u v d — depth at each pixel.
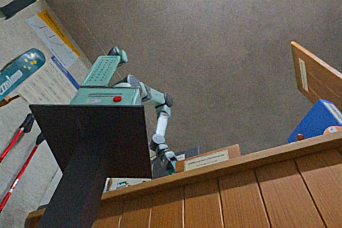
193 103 2.474
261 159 0.865
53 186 1.405
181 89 2.370
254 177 0.859
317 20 1.925
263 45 2.066
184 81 2.311
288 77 2.257
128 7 1.896
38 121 0.780
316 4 1.850
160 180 0.994
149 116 2.599
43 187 1.341
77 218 0.588
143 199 1.003
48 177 1.392
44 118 0.772
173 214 0.887
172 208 0.909
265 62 2.166
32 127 1.399
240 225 0.753
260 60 2.155
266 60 2.153
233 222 0.770
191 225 0.824
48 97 1.585
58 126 0.792
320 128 1.066
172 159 1.155
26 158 1.300
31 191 1.266
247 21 1.943
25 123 1.307
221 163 0.925
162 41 2.065
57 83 1.709
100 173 0.734
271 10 1.885
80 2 1.881
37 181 1.318
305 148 0.824
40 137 1.357
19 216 1.167
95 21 1.971
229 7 1.879
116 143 0.837
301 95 2.381
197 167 1.007
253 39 2.035
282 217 0.719
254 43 2.057
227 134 2.740
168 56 2.151
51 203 0.621
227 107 2.496
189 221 0.839
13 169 1.213
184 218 0.864
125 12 1.921
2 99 1.153
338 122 0.979
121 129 0.794
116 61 1.161
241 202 0.809
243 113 2.542
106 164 0.791
